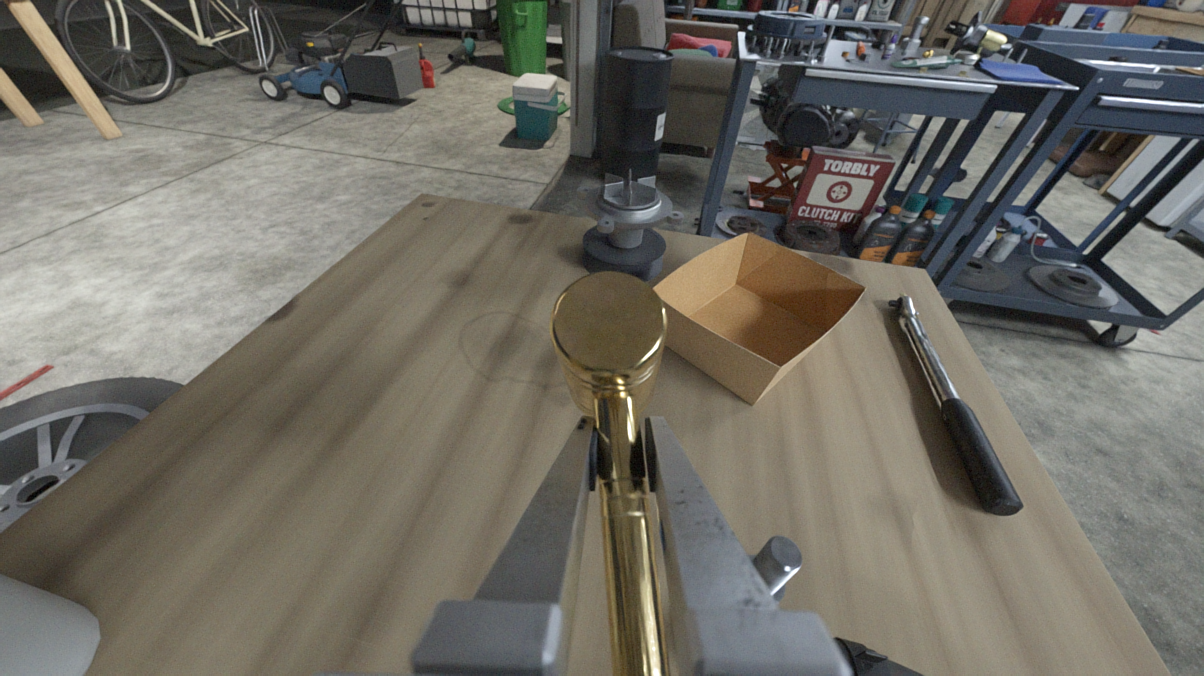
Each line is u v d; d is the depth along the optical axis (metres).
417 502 0.320
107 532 0.295
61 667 0.225
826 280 0.467
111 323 1.568
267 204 2.255
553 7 5.087
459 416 0.377
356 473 0.334
